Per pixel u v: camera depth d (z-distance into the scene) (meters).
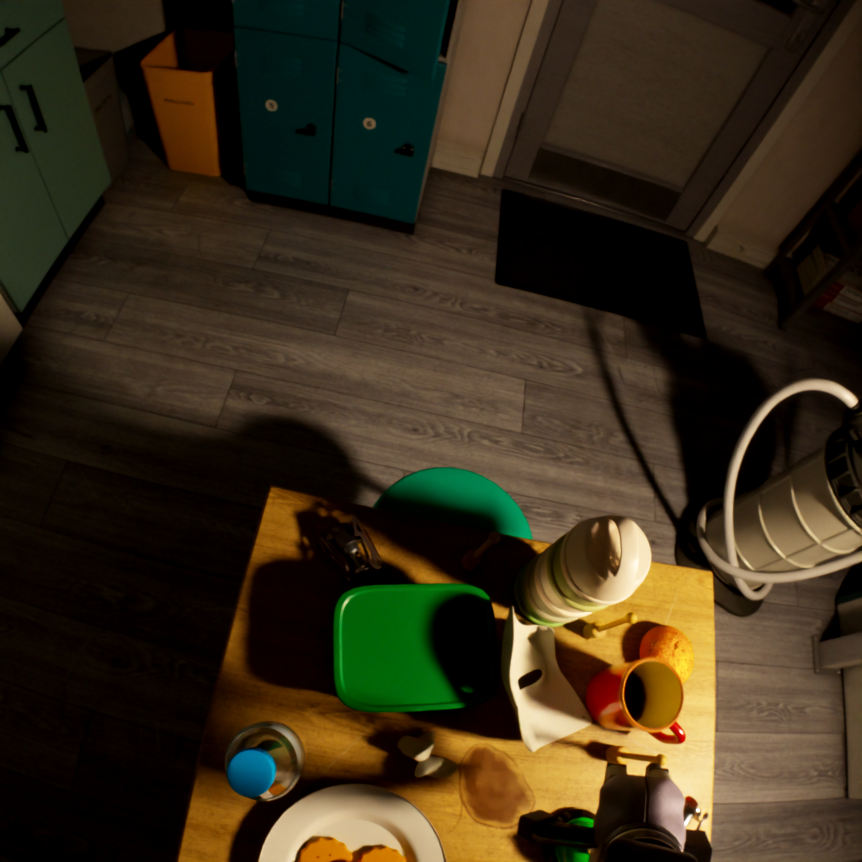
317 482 1.446
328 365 1.617
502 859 0.507
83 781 1.011
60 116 1.302
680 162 1.971
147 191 1.826
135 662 1.157
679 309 2.001
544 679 0.586
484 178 2.156
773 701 1.368
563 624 0.631
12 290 1.324
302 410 1.535
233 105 1.791
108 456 1.368
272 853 0.462
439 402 1.625
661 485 1.631
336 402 1.565
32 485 1.289
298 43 1.303
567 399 1.713
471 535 0.673
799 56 1.485
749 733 1.316
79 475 1.329
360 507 0.664
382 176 1.666
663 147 1.931
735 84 1.646
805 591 1.549
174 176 1.882
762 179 1.927
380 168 1.641
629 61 1.669
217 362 1.556
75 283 1.595
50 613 1.161
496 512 1.007
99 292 1.595
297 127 1.540
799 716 1.357
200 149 1.796
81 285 1.595
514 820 0.528
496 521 0.999
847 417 0.993
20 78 1.093
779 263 2.148
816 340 2.113
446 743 0.557
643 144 1.939
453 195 2.070
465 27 1.652
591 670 0.619
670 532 1.562
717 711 1.334
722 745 1.291
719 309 2.061
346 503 0.664
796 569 1.268
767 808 1.222
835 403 1.961
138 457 1.384
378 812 0.500
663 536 1.552
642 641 0.633
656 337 1.914
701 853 0.320
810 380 1.008
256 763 0.340
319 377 1.593
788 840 1.184
